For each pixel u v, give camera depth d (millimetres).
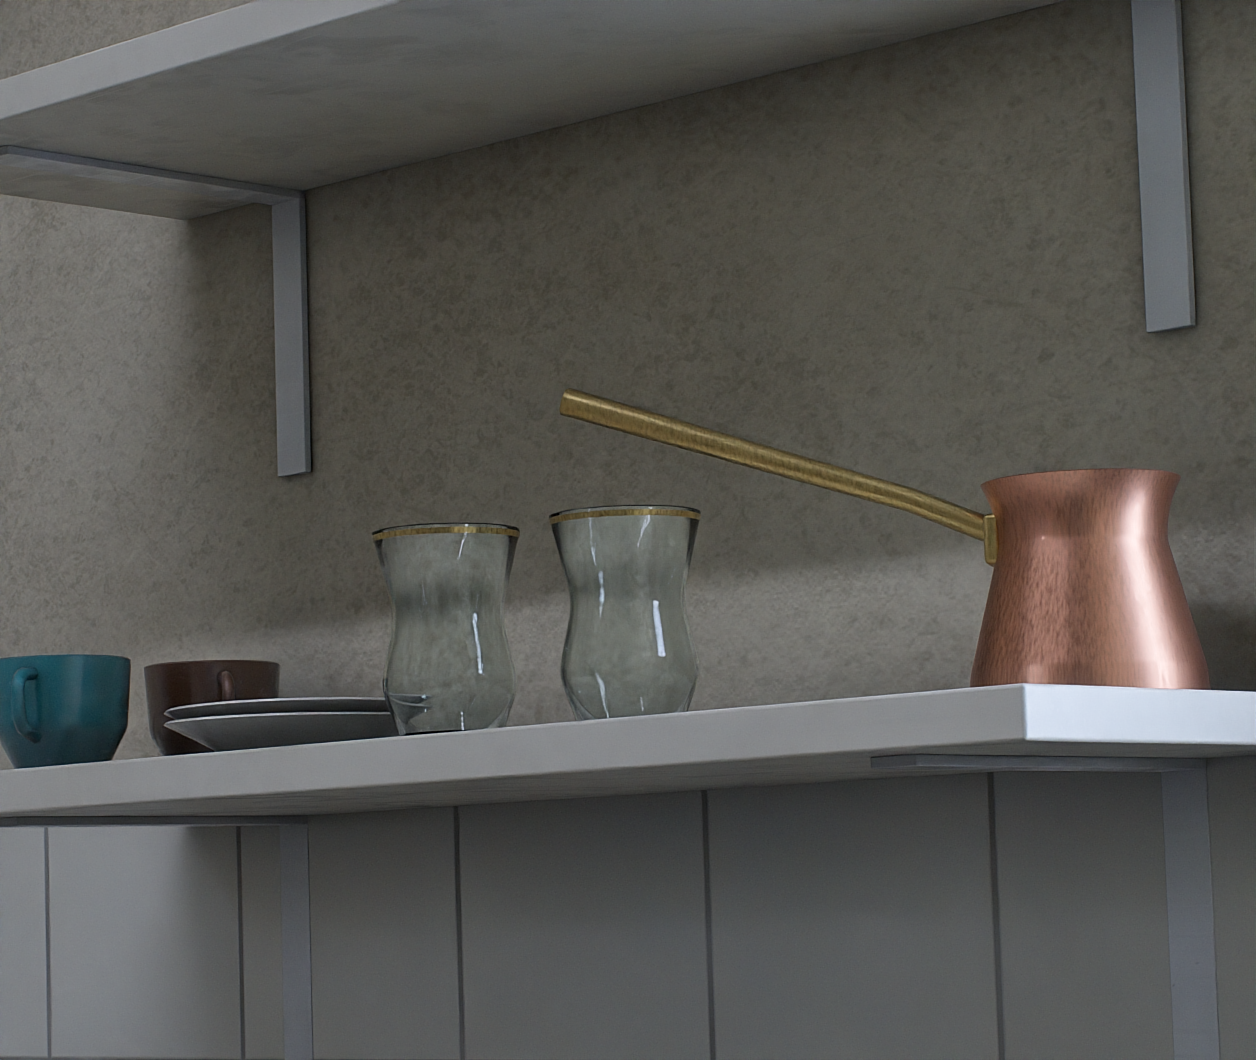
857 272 1454
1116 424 1359
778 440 1480
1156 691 1179
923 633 1420
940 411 1420
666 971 1498
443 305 1627
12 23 1872
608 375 1551
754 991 1463
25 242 1854
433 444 1627
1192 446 1334
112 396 1796
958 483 1412
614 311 1550
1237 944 1300
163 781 1431
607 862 1526
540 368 1581
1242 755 1300
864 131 1455
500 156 1606
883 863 1419
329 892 1650
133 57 1468
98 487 1800
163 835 1737
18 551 1845
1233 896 1302
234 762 1401
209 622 1734
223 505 1730
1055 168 1386
